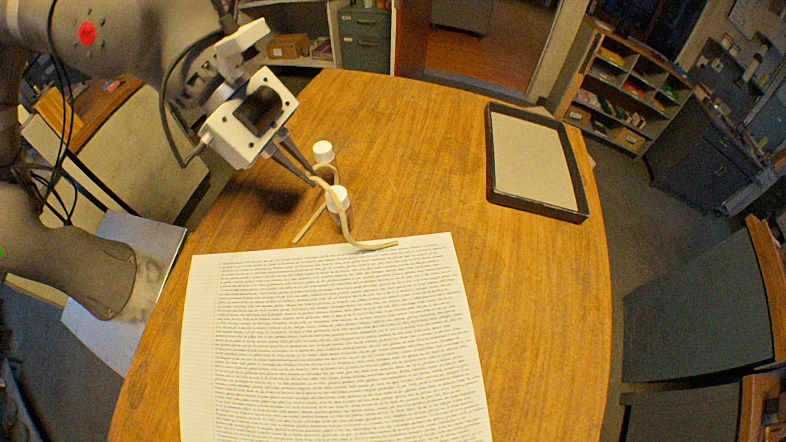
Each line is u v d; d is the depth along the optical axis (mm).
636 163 1729
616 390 849
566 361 300
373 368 315
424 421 275
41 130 424
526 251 401
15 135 157
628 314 1022
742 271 356
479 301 361
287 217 440
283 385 299
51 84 667
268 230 426
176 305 350
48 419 534
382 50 1651
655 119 1434
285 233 423
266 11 1804
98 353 379
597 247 398
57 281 288
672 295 737
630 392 821
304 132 555
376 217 438
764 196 903
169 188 1228
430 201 454
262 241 416
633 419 654
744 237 371
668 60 1009
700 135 966
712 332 433
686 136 1122
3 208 152
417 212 443
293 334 338
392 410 285
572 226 424
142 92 869
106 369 882
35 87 578
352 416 280
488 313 351
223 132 226
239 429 259
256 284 376
